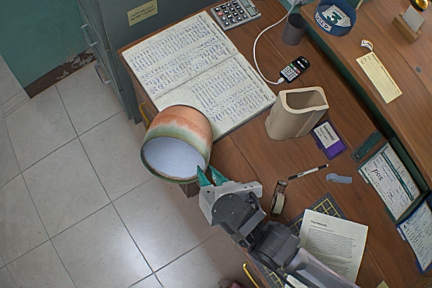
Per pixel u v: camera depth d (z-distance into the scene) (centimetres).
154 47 110.5
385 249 95.1
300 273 55.6
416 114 82.3
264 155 102.6
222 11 118.9
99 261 154.8
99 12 101.7
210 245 164.1
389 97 83.0
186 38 112.9
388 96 83.0
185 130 77.2
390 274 92.1
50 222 158.3
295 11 123.2
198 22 115.9
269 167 101.4
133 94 155.2
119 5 102.5
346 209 98.9
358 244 94.8
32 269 146.8
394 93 83.6
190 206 170.1
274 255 56.0
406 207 99.0
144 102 117.2
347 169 103.6
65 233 157.4
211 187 74.8
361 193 101.1
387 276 91.8
